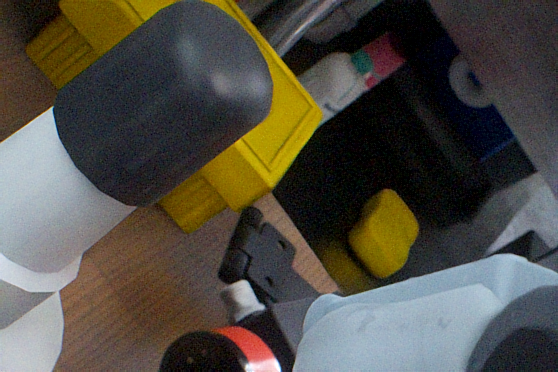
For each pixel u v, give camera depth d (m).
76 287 0.574
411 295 0.083
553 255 2.100
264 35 2.092
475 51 2.043
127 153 0.193
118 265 0.604
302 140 0.673
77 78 0.198
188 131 0.191
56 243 0.207
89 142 0.194
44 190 0.200
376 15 2.935
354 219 2.418
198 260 0.656
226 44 0.190
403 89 2.825
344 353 0.085
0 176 0.203
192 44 0.186
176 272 0.637
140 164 0.194
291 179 2.300
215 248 0.672
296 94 0.691
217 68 0.187
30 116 0.602
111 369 0.568
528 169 3.261
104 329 0.576
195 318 0.632
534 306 0.072
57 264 0.212
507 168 3.151
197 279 0.648
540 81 2.030
